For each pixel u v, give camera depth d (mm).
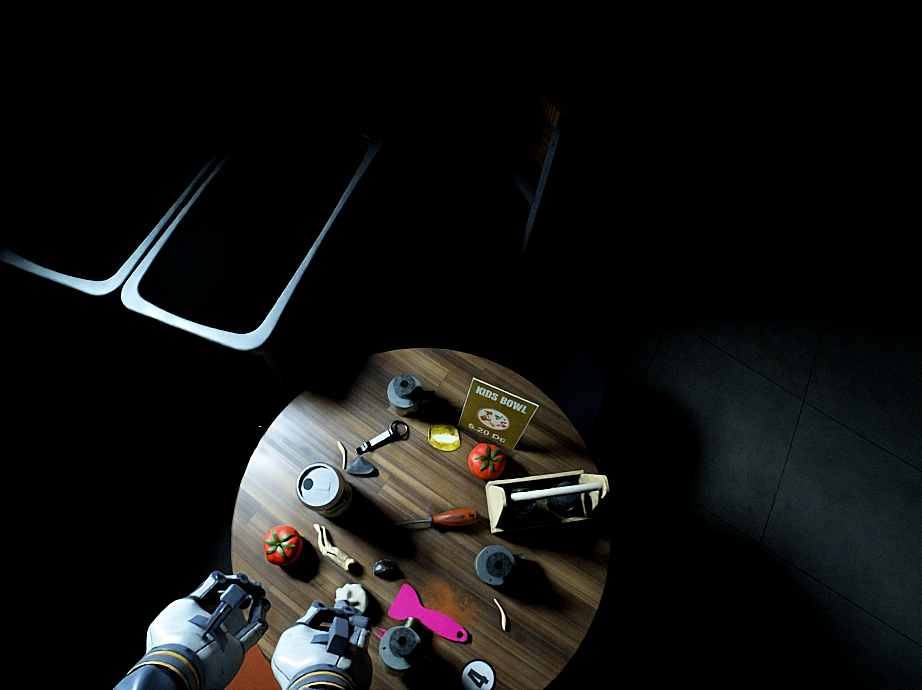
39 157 1978
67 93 2180
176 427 1486
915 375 1747
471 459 733
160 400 1522
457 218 1608
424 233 1890
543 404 818
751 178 1955
